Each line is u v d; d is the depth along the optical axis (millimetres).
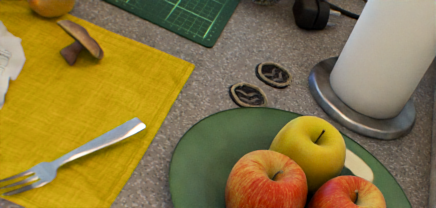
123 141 679
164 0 877
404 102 853
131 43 793
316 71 875
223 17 900
